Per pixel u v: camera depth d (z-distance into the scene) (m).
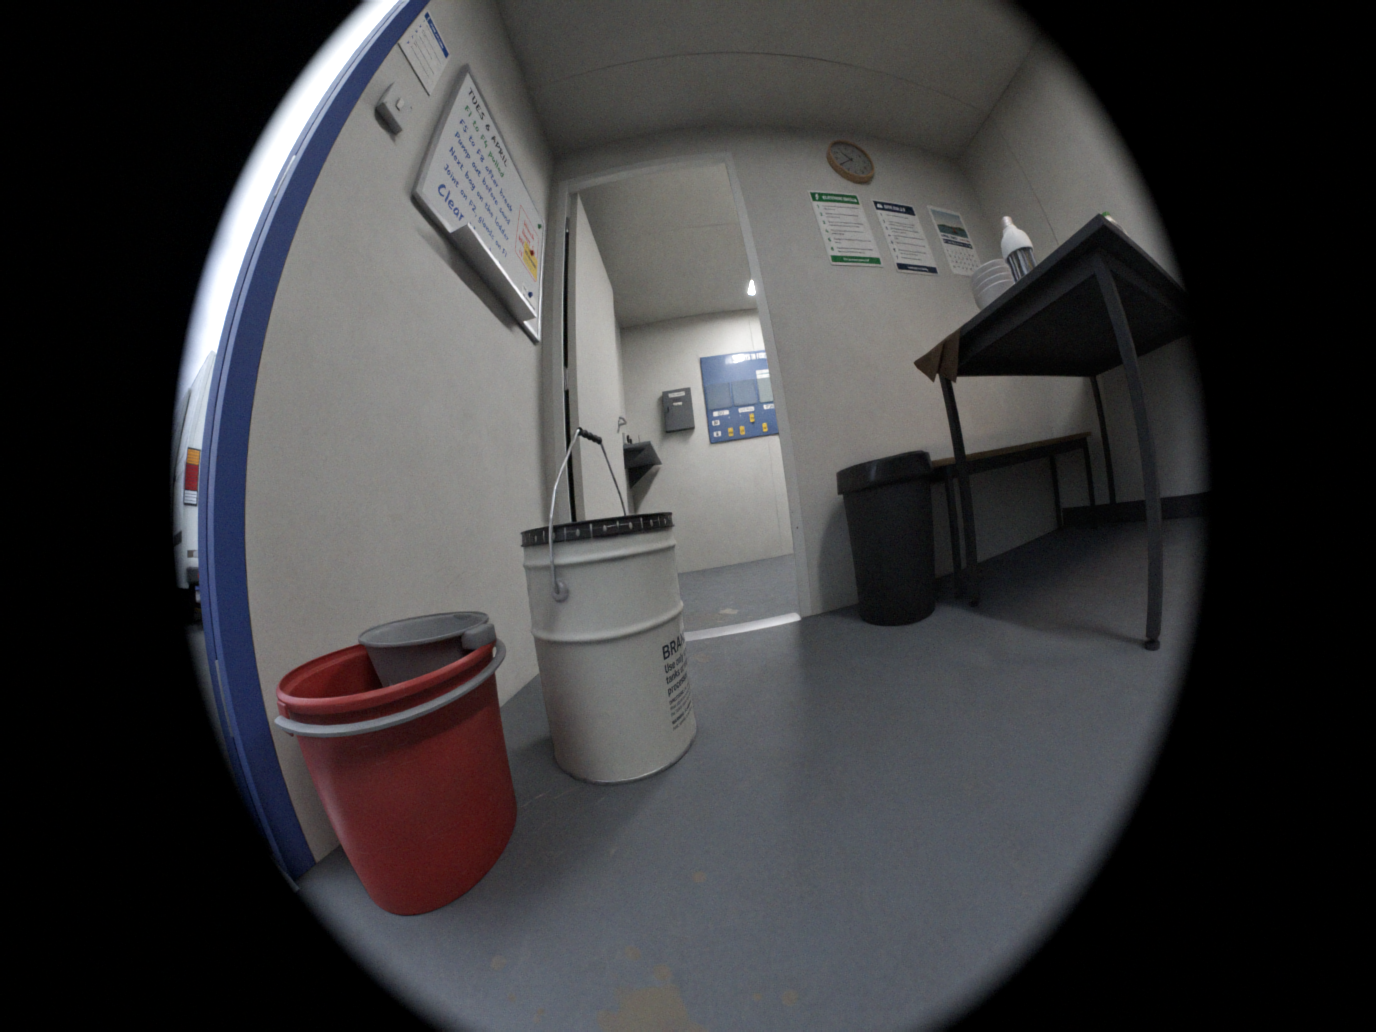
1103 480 0.949
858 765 0.422
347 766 0.175
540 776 0.494
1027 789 0.223
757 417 3.332
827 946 0.173
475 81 0.624
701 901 0.256
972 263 1.383
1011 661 0.492
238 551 0.178
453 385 0.738
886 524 0.934
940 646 0.694
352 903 0.135
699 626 1.396
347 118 0.261
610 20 0.845
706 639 1.215
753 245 1.393
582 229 1.613
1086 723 0.236
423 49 0.378
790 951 0.179
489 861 0.278
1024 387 1.319
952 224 1.407
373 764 0.196
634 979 0.166
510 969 0.152
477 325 0.852
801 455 1.305
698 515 3.277
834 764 0.443
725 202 2.058
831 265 1.381
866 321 1.354
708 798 0.431
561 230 1.423
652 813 0.409
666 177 1.800
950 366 0.805
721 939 0.206
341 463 0.385
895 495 0.918
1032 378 1.324
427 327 0.625
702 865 0.308
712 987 0.156
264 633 0.200
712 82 1.217
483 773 0.323
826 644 0.941
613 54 1.006
